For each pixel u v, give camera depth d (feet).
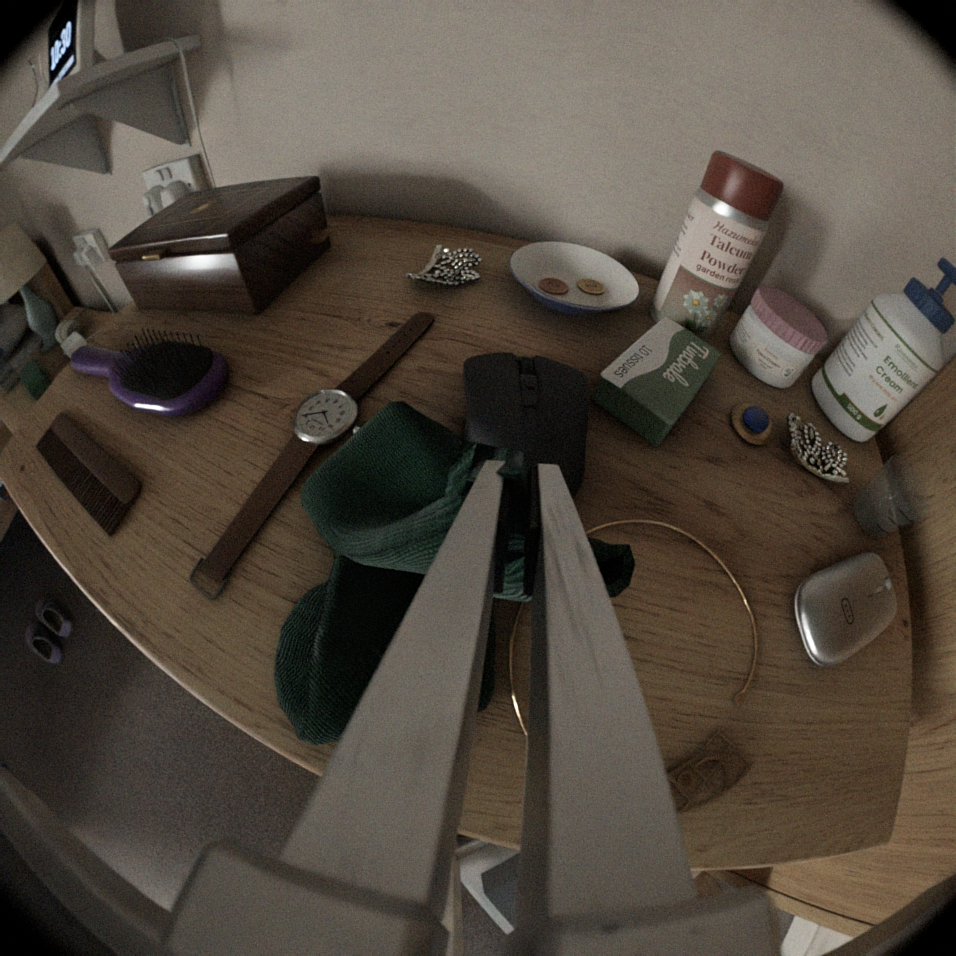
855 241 0.683
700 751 0.434
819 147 0.537
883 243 0.624
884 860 0.320
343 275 0.982
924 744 0.443
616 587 0.341
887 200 0.518
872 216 0.588
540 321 0.901
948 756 0.338
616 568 0.362
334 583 0.500
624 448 0.716
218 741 2.441
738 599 0.569
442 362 0.803
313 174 1.161
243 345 0.818
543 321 0.902
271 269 0.853
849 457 0.769
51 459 0.606
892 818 0.295
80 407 0.707
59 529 0.534
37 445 0.623
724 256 0.684
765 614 0.554
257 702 0.450
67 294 2.473
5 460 0.600
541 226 1.142
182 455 0.650
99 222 1.531
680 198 0.883
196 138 1.023
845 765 0.391
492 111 0.841
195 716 2.514
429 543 0.369
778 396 0.852
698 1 0.357
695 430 0.756
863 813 0.325
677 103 0.644
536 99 0.774
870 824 0.306
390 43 0.680
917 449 0.840
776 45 0.363
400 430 0.586
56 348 2.026
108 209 1.424
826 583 0.523
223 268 0.750
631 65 0.598
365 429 0.608
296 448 0.651
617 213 1.009
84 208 1.418
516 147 0.927
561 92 0.734
